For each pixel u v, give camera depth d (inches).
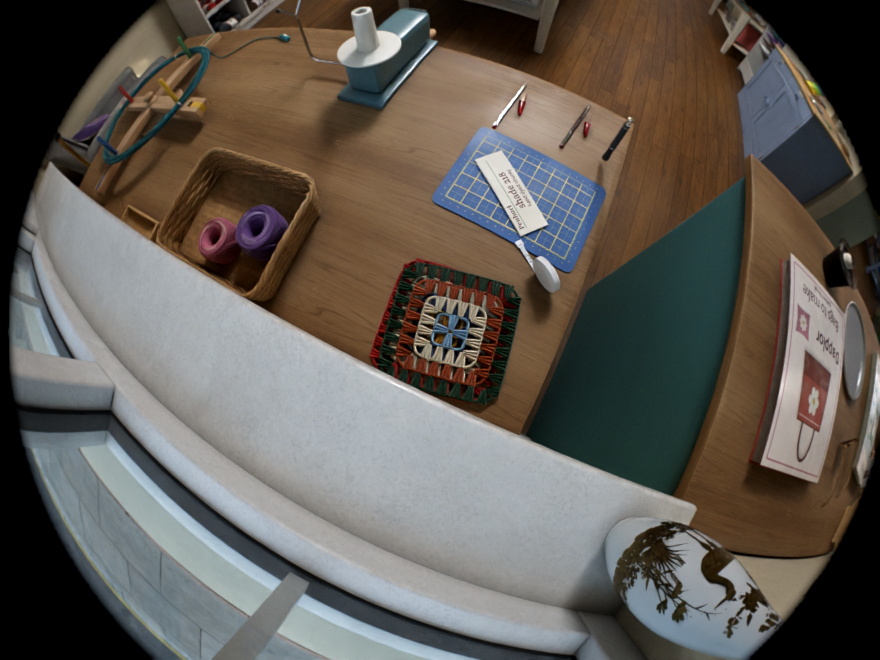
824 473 13.06
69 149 20.32
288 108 22.96
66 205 13.02
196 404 11.64
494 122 22.76
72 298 12.11
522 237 21.54
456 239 21.56
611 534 10.76
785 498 13.00
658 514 11.29
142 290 12.20
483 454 11.61
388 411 11.75
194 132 22.87
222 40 24.89
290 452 11.51
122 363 11.75
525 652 8.55
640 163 55.33
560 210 21.82
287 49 24.09
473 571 11.03
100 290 12.18
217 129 22.83
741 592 4.32
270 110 22.97
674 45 61.99
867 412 12.94
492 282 20.77
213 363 11.86
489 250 21.49
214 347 11.93
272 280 19.61
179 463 9.44
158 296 12.17
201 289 12.22
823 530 12.22
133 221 21.61
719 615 4.20
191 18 41.96
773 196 15.48
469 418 11.80
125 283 12.23
